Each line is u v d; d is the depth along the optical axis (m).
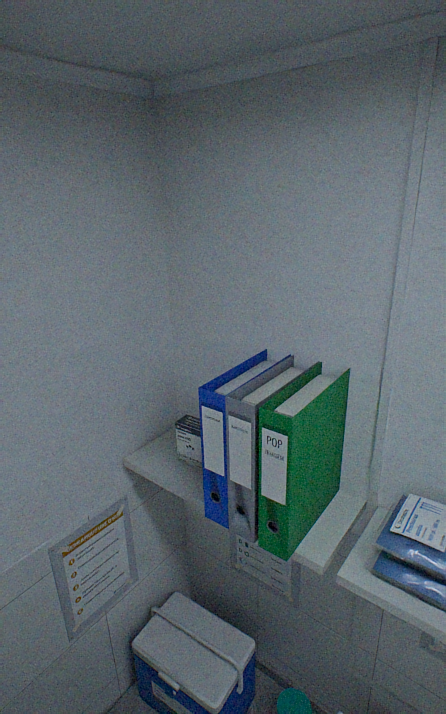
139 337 1.221
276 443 0.807
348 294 0.926
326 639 1.309
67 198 0.959
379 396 0.954
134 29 0.705
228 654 1.346
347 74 0.795
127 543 1.357
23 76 0.833
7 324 0.910
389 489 1.011
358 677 1.259
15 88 0.826
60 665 1.239
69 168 0.948
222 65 0.913
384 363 0.923
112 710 1.451
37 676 1.178
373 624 1.171
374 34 0.735
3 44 0.756
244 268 1.076
